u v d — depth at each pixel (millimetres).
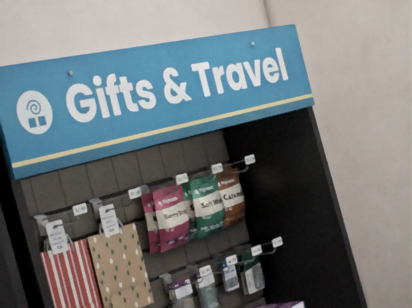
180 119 2974
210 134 3653
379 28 3737
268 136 3576
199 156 3592
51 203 3088
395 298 3894
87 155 2697
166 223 3261
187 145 3558
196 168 3571
